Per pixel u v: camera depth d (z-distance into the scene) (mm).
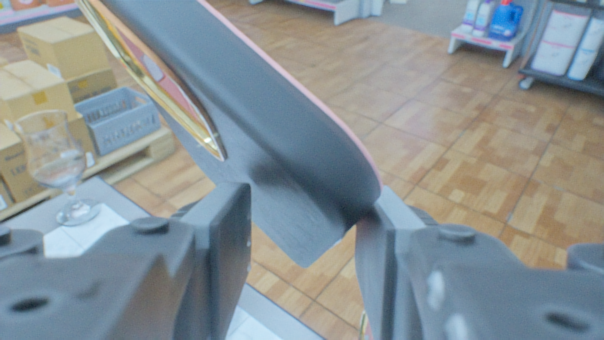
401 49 3701
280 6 4749
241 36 64
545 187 2133
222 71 62
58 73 2109
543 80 2900
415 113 2748
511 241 1821
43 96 1660
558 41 2800
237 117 61
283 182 69
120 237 54
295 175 60
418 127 2602
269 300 451
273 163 63
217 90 62
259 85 62
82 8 86
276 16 4436
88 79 2194
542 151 2404
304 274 1656
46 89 1659
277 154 60
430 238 55
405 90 3027
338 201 61
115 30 96
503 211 1979
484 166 2274
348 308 1532
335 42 3819
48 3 4072
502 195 2075
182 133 137
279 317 432
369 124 2622
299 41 3824
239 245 84
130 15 66
